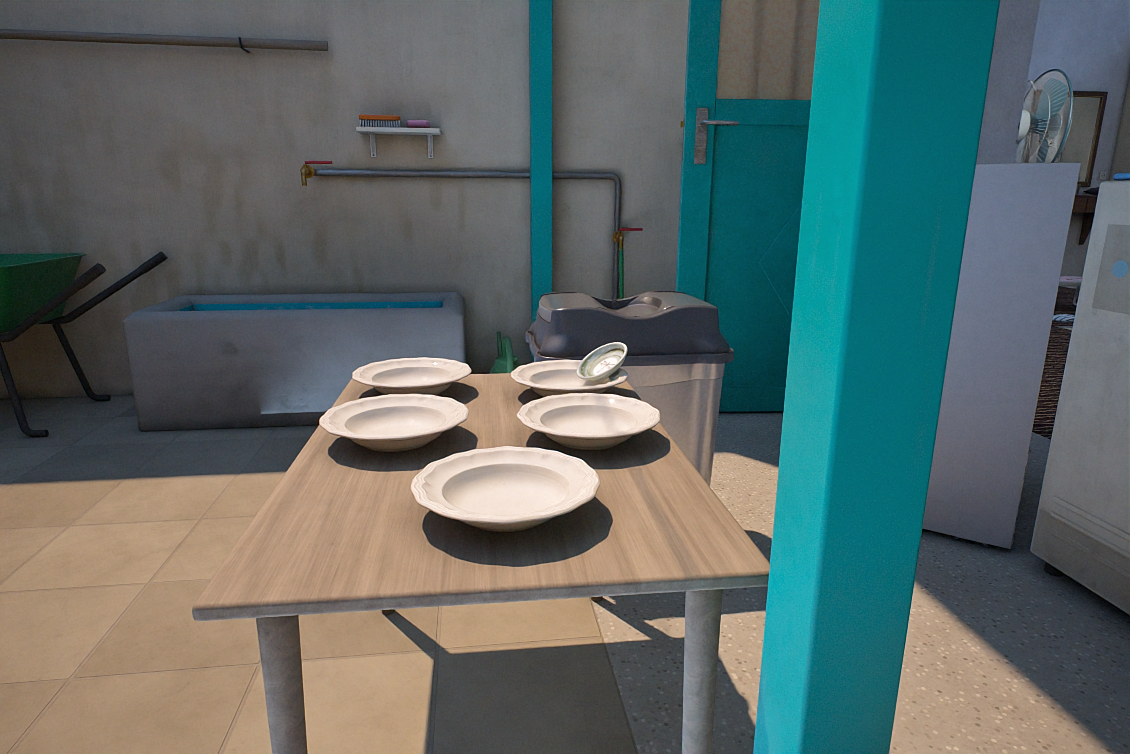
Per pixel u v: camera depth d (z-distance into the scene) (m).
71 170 2.567
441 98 2.682
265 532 0.693
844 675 0.535
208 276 2.724
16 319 2.280
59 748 1.021
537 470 0.791
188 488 1.919
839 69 0.460
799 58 2.328
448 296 2.754
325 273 2.783
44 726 1.062
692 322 1.451
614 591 0.613
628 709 1.108
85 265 2.653
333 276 2.790
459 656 1.231
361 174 2.687
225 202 2.667
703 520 0.727
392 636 1.285
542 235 2.747
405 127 2.689
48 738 1.039
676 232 2.940
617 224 2.871
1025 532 1.706
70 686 1.148
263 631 0.623
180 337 2.307
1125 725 1.083
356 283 2.809
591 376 1.161
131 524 1.709
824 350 0.490
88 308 2.591
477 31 2.641
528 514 0.651
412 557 0.648
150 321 2.281
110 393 2.783
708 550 0.665
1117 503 1.330
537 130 2.646
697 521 0.724
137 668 1.193
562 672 1.192
